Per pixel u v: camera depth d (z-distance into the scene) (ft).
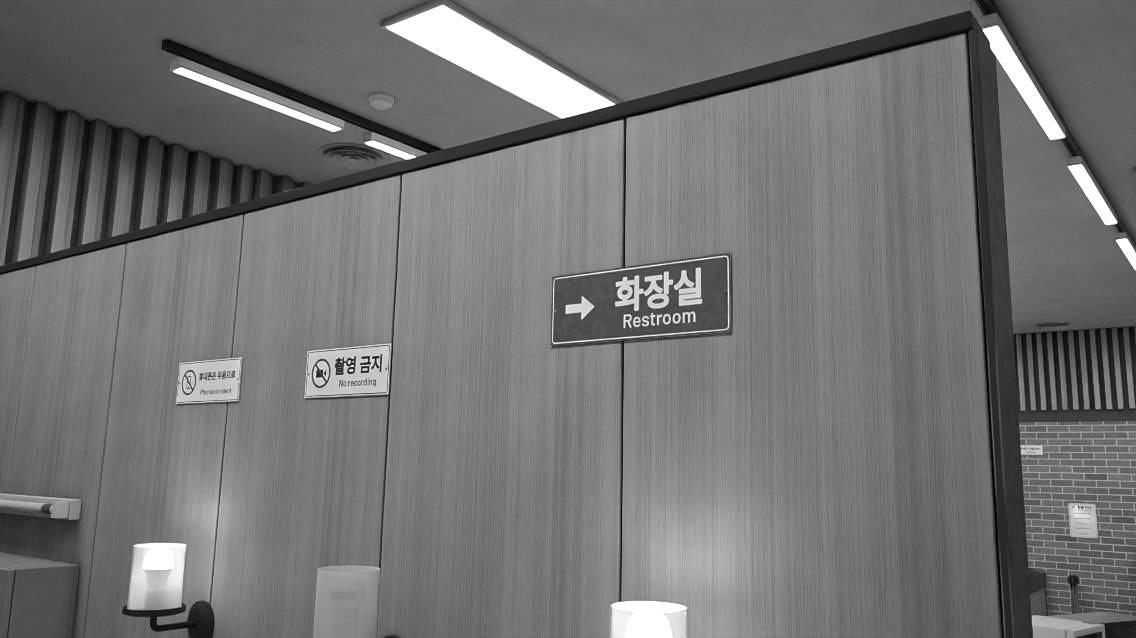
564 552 4.864
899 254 4.029
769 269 4.396
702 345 4.552
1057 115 12.293
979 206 3.852
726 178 4.615
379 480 5.805
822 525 4.052
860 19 9.983
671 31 10.345
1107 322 28.886
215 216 7.401
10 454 9.020
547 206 5.306
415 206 5.995
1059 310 27.005
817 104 4.376
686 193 4.745
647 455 4.647
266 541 6.398
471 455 5.367
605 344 4.909
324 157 14.593
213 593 6.676
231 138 14.093
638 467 4.668
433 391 5.636
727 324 4.474
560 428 5.005
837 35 10.358
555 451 5.001
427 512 5.511
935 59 4.066
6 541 8.785
